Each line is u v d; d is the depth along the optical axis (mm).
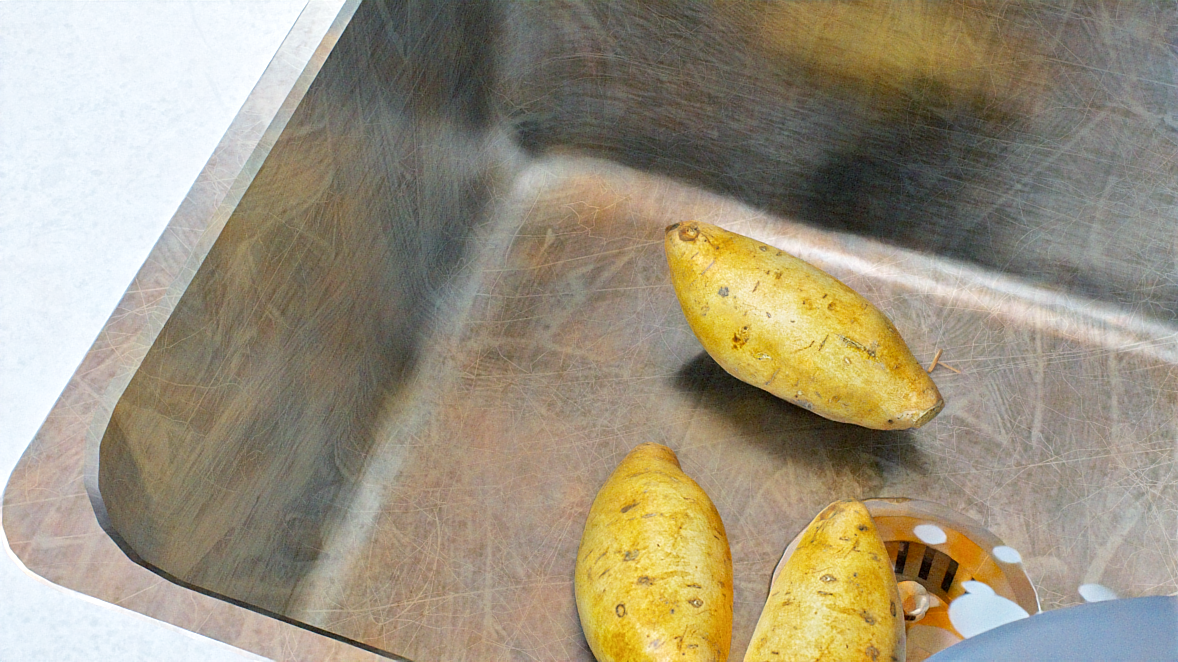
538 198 797
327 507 697
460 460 729
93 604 481
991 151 729
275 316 608
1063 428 740
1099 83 686
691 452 733
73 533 491
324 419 677
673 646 630
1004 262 766
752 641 645
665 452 703
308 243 617
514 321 766
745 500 721
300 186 598
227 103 576
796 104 746
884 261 779
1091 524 717
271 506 650
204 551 605
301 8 599
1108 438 738
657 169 795
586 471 727
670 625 634
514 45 747
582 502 720
